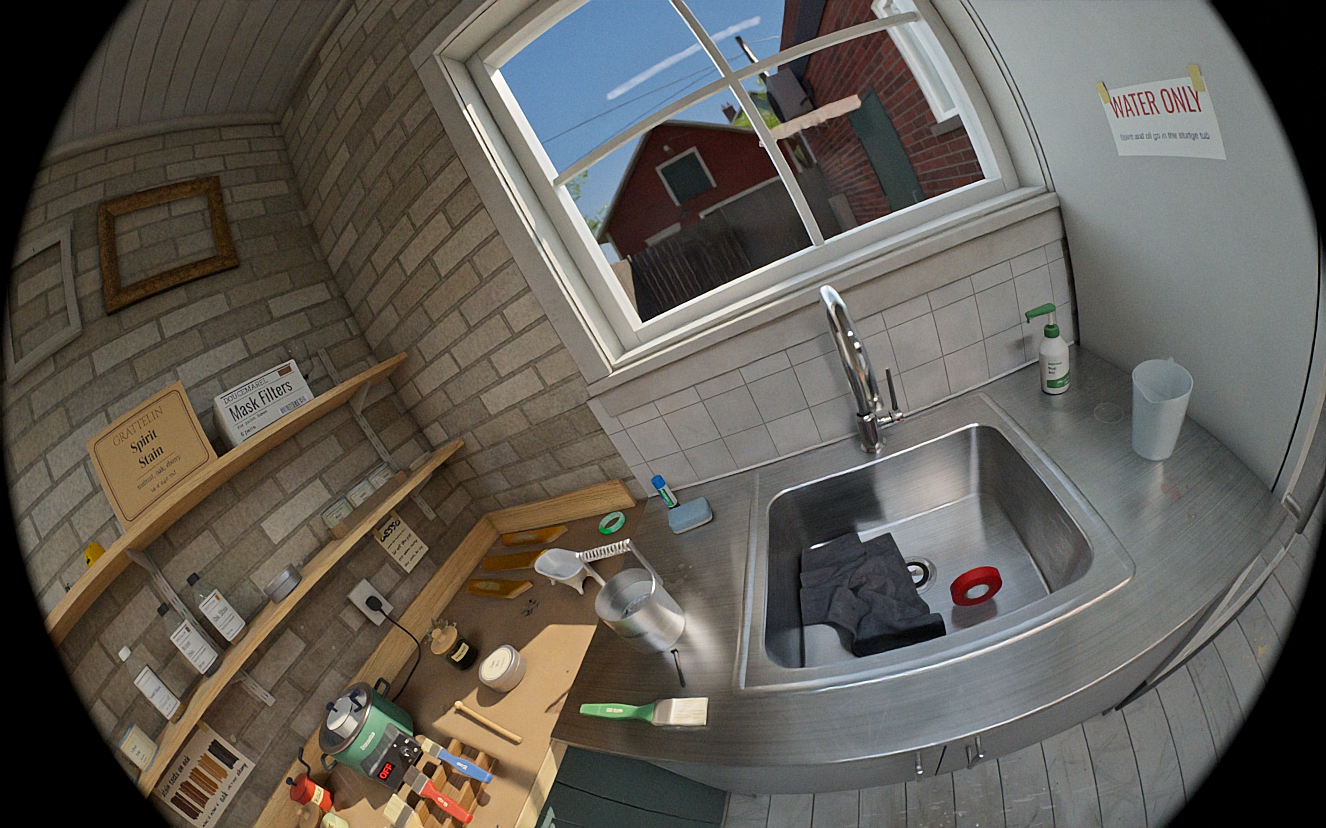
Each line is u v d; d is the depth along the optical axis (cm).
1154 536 18.1
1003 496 52.2
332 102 63.1
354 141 68.1
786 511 71.2
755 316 66.6
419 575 86.2
